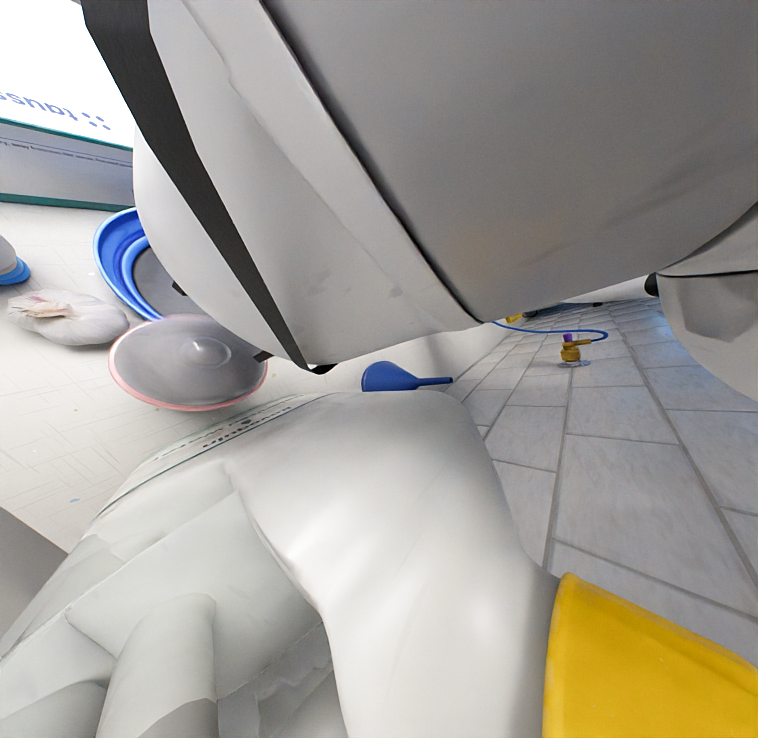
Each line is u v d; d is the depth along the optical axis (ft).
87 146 0.439
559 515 0.511
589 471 0.598
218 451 0.344
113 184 0.526
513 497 0.594
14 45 0.383
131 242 0.586
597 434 0.721
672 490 0.487
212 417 0.678
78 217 0.550
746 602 0.315
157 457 0.459
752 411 0.623
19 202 0.490
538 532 0.490
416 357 1.456
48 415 0.482
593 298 0.777
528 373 1.433
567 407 0.929
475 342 2.174
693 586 0.345
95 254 0.487
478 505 0.190
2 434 0.443
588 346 1.573
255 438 0.350
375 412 0.288
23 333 0.475
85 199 0.535
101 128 0.443
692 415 0.672
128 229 0.565
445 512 0.175
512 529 0.210
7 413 0.450
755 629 0.292
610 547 0.424
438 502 0.182
